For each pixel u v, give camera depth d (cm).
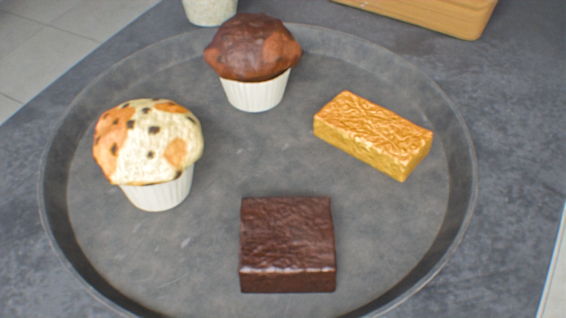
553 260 212.5
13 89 295.5
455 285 34.4
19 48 325.2
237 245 36.3
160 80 48.8
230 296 33.6
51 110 46.9
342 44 50.5
